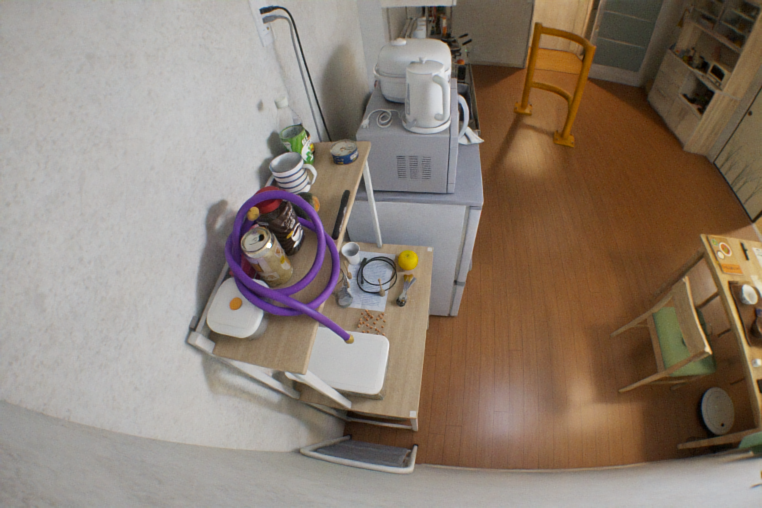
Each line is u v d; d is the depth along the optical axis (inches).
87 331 11.72
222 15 18.39
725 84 79.21
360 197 45.05
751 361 34.97
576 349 68.43
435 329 75.75
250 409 27.75
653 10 109.73
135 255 14.96
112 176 12.82
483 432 60.54
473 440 59.80
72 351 10.74
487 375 67.81
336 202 28.22
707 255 49.46
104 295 12.87
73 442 7.67
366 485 21.32
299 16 29.92
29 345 8.47
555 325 72.76
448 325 76.03
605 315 72.35
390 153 38.13
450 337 74.17
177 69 15.80
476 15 142.11
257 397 29.17
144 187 15.16
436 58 33.70
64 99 9.15
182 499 7.64
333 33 40.60
